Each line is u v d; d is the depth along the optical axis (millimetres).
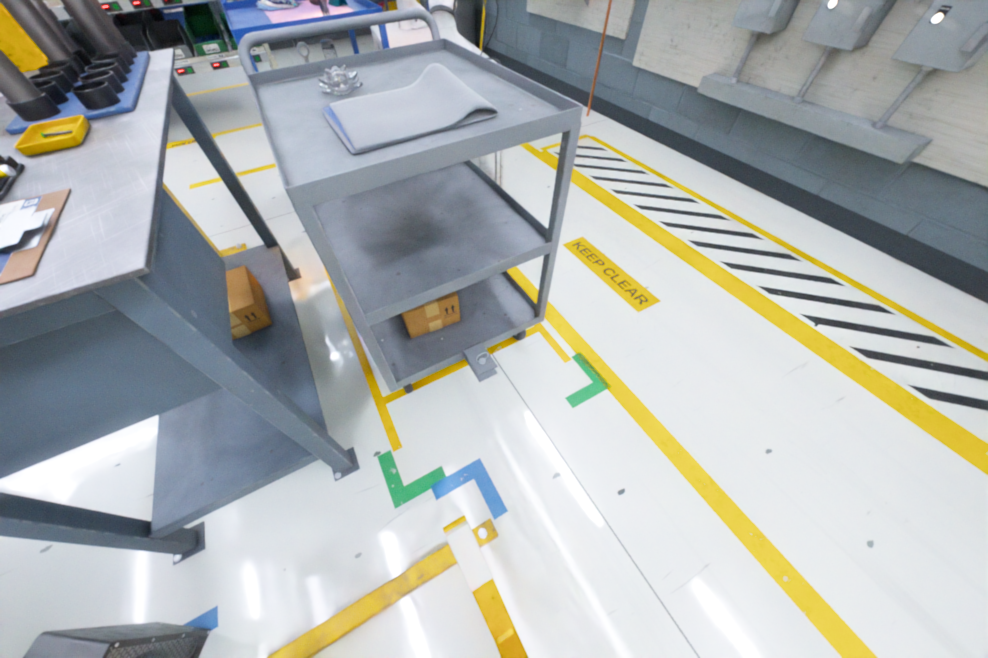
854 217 1704
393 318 1293
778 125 1825
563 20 2747
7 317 410
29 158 605
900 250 1609
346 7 1623
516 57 3445
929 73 1336
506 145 680
